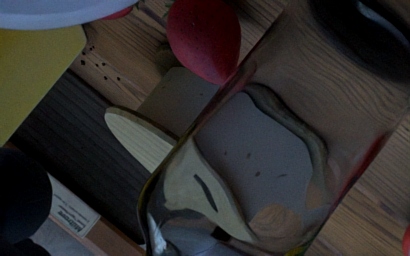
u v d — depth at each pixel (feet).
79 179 1.594
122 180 1.608
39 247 0.436
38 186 0.383
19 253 0.206
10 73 1.141
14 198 0.374
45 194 0.387
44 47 1.173
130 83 1.401
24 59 1.150
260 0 0.785
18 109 1.207
